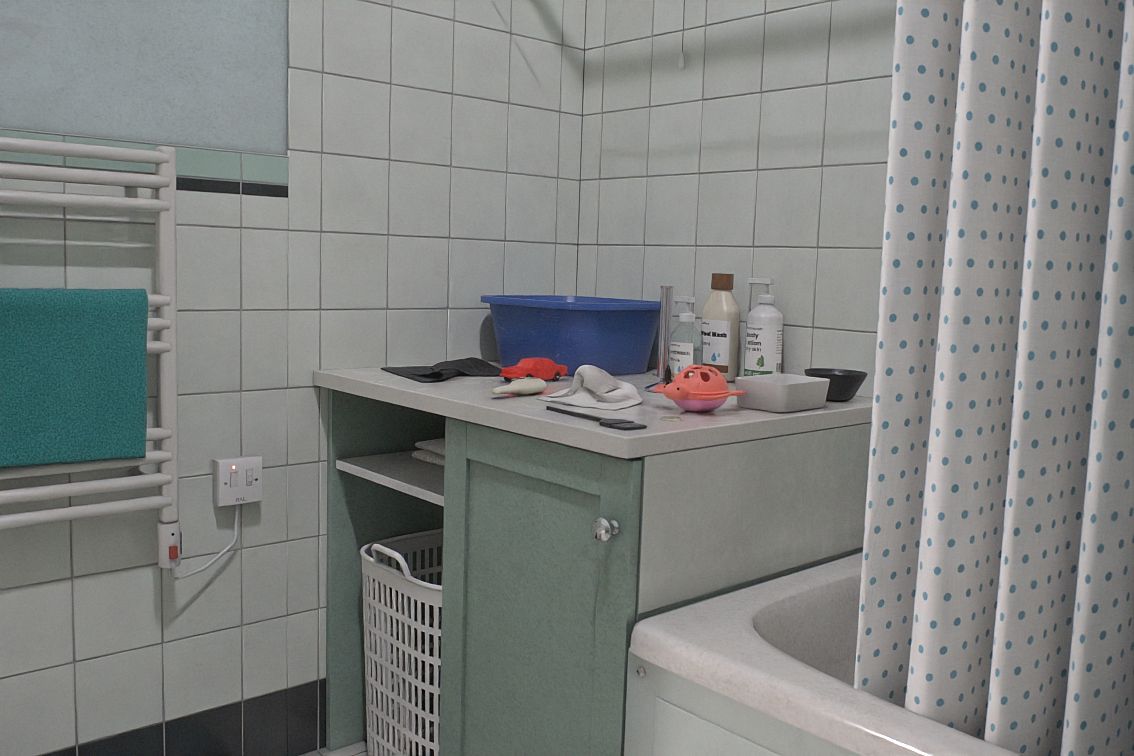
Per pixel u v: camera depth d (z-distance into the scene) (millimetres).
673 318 2176
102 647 1746
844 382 1711
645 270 2233
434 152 2101
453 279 2166
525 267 2296
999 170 1043
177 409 1720
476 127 2166
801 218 1915
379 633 1920
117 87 1677
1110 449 939
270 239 1878
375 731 1966
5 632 1638
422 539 2122
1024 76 1061
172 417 1713
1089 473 948
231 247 1829
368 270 2025
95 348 1606
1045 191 967
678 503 1388
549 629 1481
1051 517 1033
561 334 1974
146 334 1656
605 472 1363
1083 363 1048
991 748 1001
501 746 1585
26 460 1548
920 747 1015
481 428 1573
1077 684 962
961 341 1039
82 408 1602
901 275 1094
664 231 2184
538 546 1492
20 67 1576
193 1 1745
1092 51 986
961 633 1086
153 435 1690
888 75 1764
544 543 1481
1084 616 955
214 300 1818
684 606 1404
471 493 1614
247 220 1844
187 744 1868
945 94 1101
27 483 1638
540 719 1507
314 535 2004
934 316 1141
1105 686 982
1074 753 970
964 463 1060
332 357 1990
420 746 1843
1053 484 1028
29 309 1533
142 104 1707
